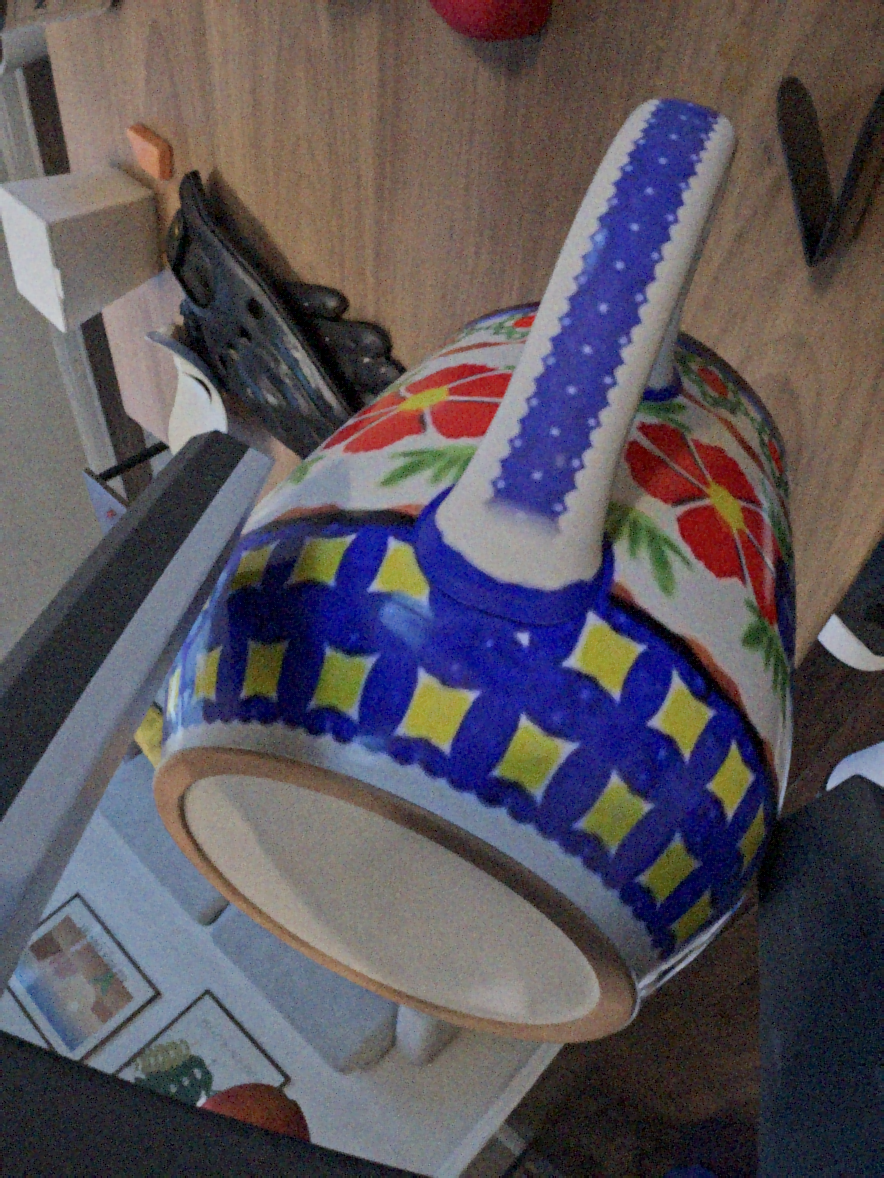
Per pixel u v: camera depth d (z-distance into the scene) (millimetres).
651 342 78
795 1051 83
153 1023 2858
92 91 553
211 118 479
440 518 81
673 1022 2454
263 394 550
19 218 527
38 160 2274
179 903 2960
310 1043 2643
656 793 76
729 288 315
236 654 85
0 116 2118
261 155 466
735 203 293
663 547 86
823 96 248
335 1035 2630
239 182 495
